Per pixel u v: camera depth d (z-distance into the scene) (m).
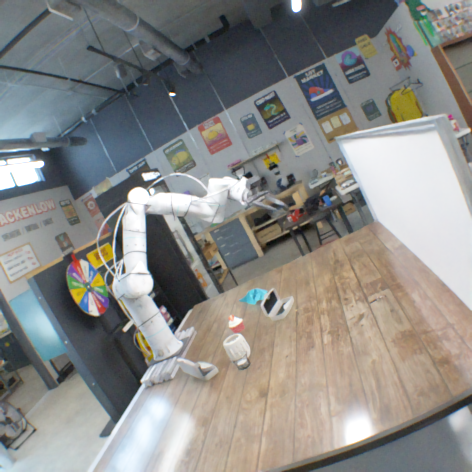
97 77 5.931
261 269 6.096
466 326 0.928
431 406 0.737
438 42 4.402
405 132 0.841
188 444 1.063
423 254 1.389
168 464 0.993
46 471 2.674
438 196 0.883
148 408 1.422
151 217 3.988
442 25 4.223
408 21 4.698
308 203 4.491
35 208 6.582
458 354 0.845
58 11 2.493
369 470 1.267
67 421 3.706
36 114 5.833
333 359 1.158
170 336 1.800
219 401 1.244
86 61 5.121
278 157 7.197
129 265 1.717
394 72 6.565
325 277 1.886
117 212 4.030
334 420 0.878
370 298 1.421
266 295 1.752
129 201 1.789
